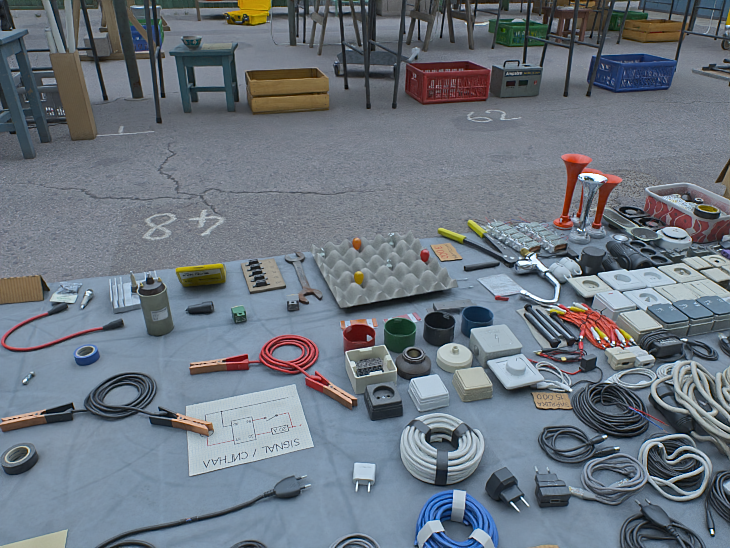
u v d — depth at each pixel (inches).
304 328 48.62
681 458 35.28
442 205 72.59
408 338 45.09
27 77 89.30
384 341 46.37
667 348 44.63
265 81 108.64
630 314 48.03
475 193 76.27
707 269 56.38
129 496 33.55
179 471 35.22
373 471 34.58
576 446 36.15
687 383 39.79
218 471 35.25
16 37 83.16
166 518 32.28
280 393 41.40
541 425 38.87
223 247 61.91
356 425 38.75
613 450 36.39
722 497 32.56
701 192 69.10
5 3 106.94
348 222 67.84
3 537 31.17
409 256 57.59
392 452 36.66
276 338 46.67
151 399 40.51
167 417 39.26
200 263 58.72
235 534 31.44
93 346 44.95
